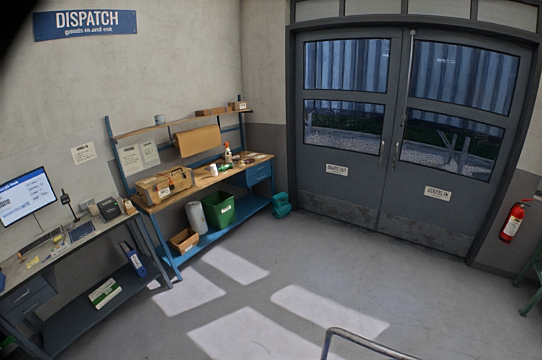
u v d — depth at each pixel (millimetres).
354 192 2748
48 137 957
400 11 1519
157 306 1685
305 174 2995
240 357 1397
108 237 1638
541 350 1197
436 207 2290
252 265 2269
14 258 782
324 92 2318
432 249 2530
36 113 815
